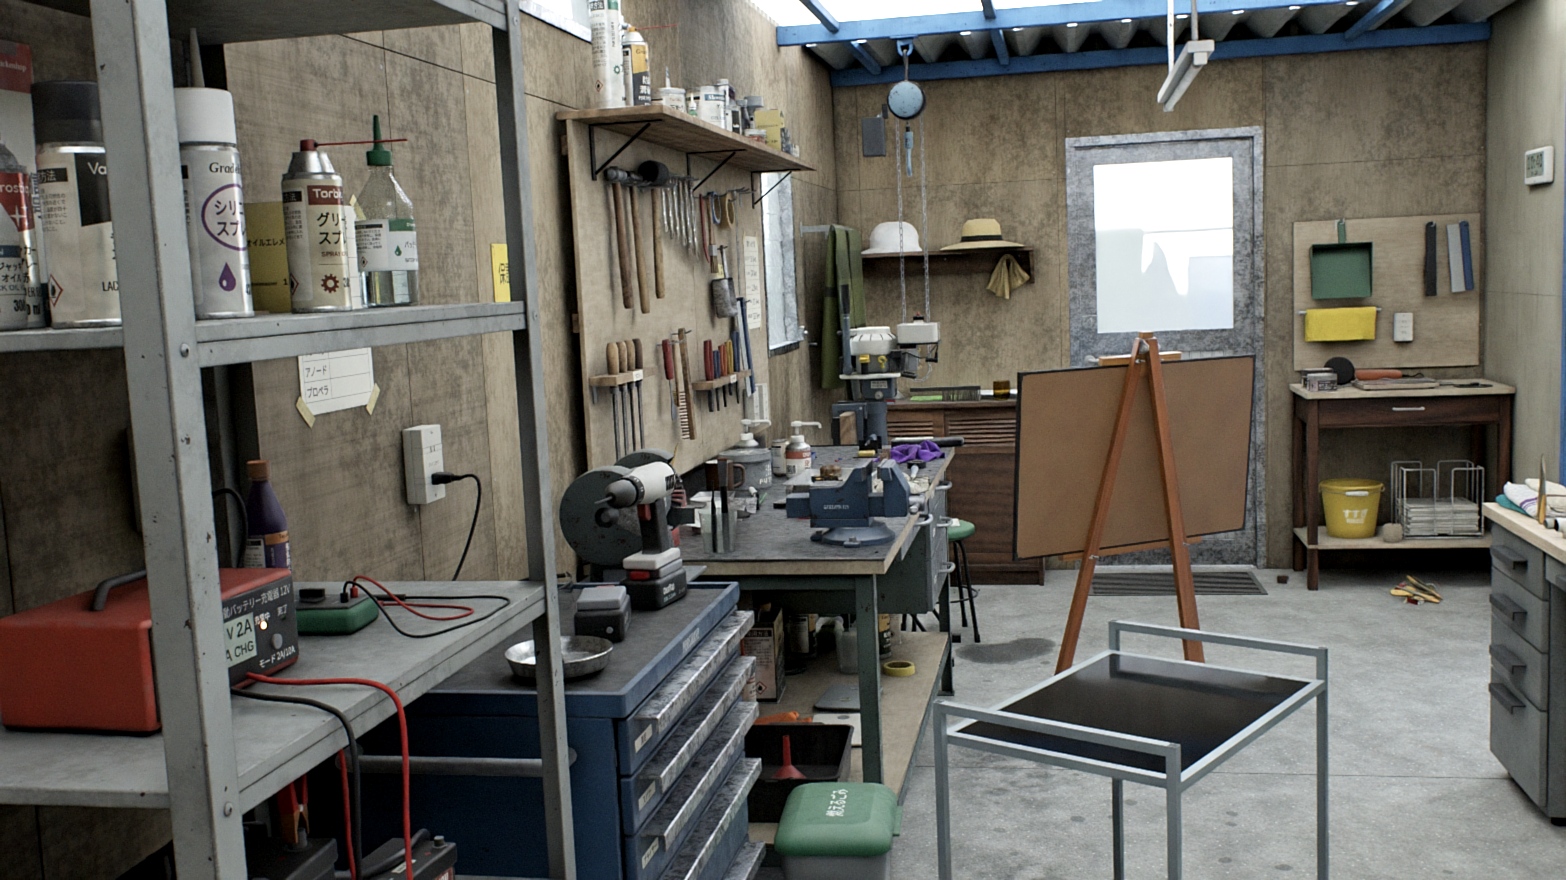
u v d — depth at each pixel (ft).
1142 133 20.941
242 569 4.494
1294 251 20.697
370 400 7.093
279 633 4.402
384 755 6.218
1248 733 7.047
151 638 3.826
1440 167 20.234
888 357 17.088
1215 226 21.121
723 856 7.603
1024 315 21.581
